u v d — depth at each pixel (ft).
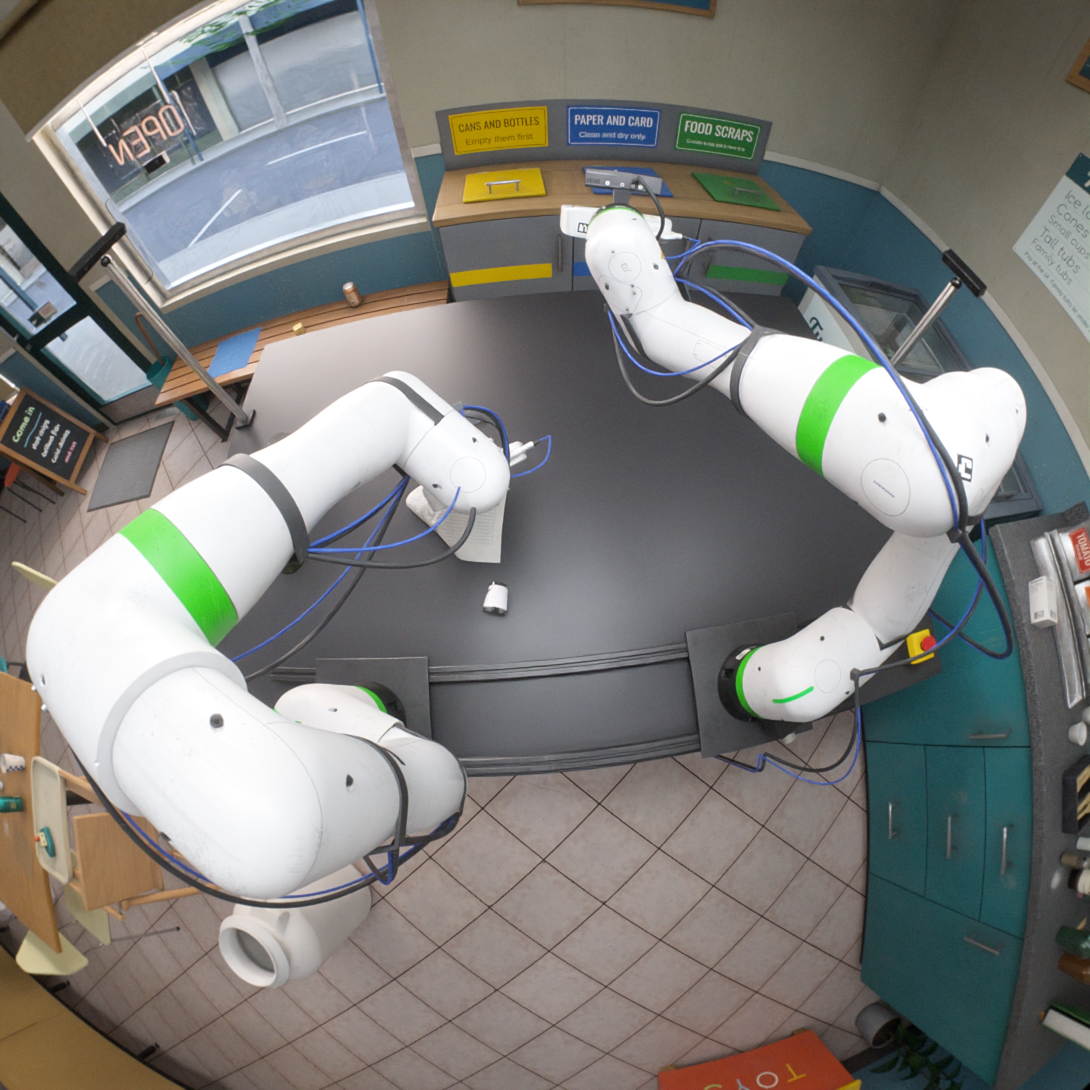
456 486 1.613
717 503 2.926
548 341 3.610
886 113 2.587
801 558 2.727
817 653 1.625
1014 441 0.696
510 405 3.337
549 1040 2.805
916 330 2.140
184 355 2.526
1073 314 1.594
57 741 4.262
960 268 1.531
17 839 1.662
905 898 2.397
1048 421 2.247
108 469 6.676
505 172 3.853
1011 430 0.686
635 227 1.438
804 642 1.713
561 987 3.207
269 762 0.483
